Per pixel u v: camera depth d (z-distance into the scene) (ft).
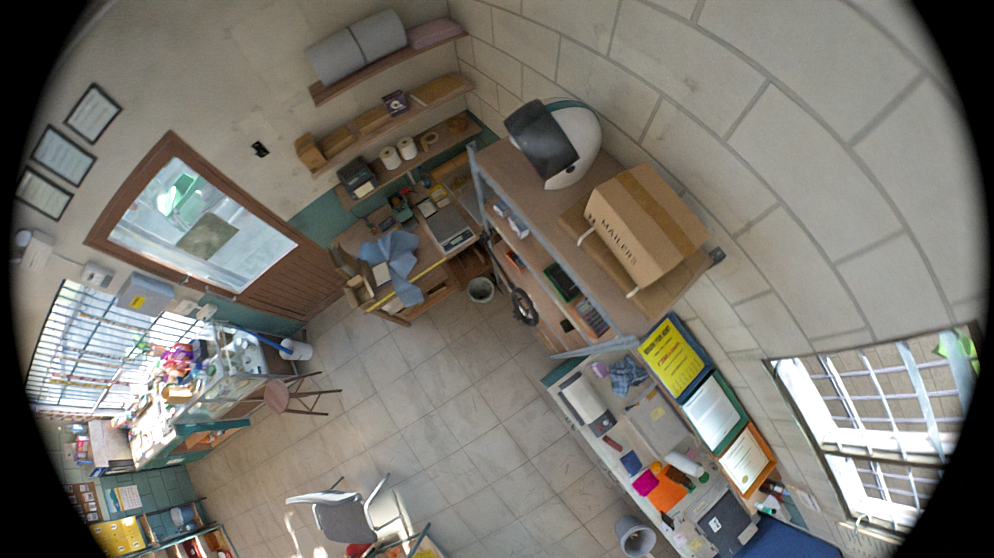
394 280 5.541
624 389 4.573
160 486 4.221
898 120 0.481
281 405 5.164
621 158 2.820
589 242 2.319
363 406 7.051
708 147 1.807
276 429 6.726
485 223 4.467
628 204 1.953
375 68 3.132
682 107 1.797
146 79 1.419
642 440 4.190
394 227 6.088
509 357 7.421
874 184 0.761
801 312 1.639
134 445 3.559
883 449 0.949
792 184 1.309
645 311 2.143
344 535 4.423
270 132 3.320
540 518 5.695
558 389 4.738
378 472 6.315
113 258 2.222
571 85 2.716
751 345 2.394
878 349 3.301
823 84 0.784
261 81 2.646
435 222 5.866
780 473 2.487
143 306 2.963
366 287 5.578
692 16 1.212
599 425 4.227
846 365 4.373
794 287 1.634
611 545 5.171
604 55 2.082
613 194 1.991
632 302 2.248
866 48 0.456
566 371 5.235
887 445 0.924
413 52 3.209
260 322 6.386
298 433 6.707
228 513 5.323
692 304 3.084
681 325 3.386
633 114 2.289
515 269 5.141
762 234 1.746
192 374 3.996
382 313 6.056
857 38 0.468
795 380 2.117
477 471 6.304
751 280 2.068
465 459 6.442
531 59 2.922
